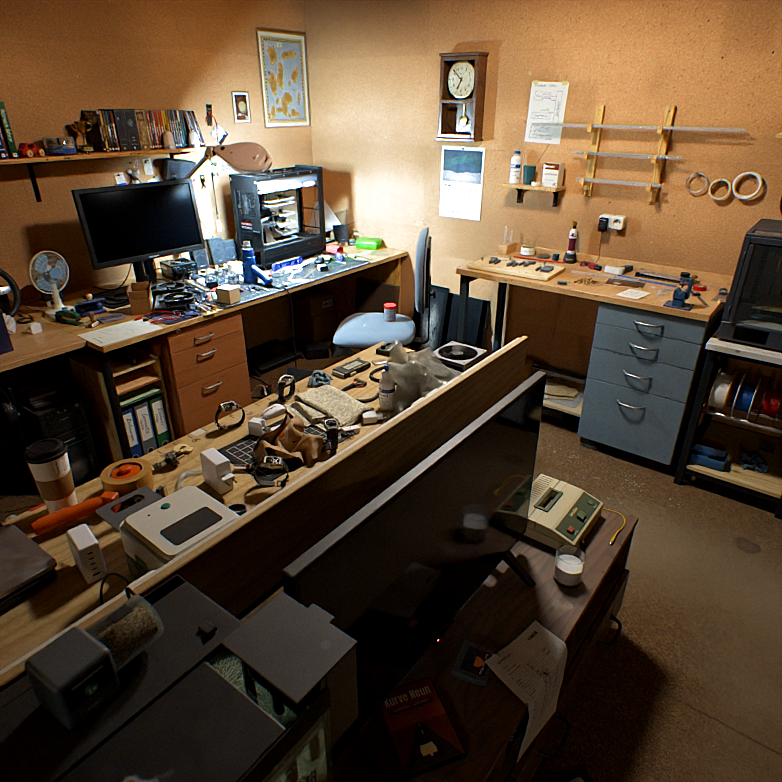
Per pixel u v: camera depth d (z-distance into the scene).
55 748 0.627
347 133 4.023
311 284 3.387
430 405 1.477
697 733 1.749
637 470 2.976
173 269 3.333
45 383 2.865
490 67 3.276
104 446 2.966
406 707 1.284
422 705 1.289
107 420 2.825
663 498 2.769
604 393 2.959
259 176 3.537
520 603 1.568
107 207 2.849
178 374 2.860
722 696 1.857
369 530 0.992
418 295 3.200
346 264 3.721
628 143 2.993
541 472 2.955
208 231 3.742
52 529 1.246
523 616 1.529
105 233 2.864
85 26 2.886
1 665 0.970
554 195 3.284
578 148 3.147
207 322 2.913
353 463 1.270
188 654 0.732
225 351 3.054
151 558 1.032
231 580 1.058
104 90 3.033
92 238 2.823
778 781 1.630
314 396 1.765
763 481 2.695
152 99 3.241
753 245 2.332
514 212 3.495
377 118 3.836
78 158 2.836
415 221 3.944
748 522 2.616
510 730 1.255
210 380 3.028
